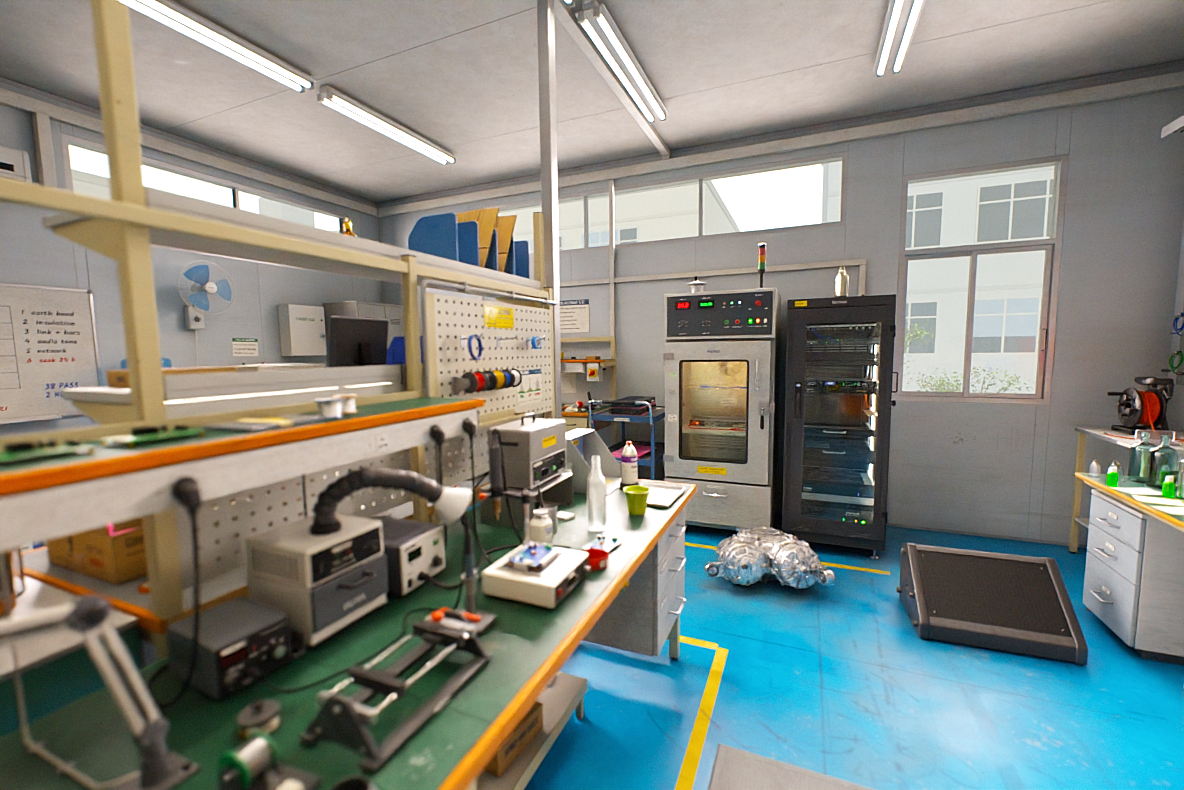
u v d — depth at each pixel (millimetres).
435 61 2857
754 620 2510
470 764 707
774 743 1729
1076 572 2984
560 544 1500
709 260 4152
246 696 853
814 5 2434
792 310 3202
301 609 974
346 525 1094
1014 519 3482
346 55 2787
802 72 3027
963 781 1568
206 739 759
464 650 948
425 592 1213
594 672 2124
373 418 1085
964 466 3571
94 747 746
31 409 3095
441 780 680
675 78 3074
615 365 4515
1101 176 3141
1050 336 3316
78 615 602
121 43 889
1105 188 3139
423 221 1875
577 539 1538
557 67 2936
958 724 1804
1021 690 1976
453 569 1339
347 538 1040
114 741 757
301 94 3199
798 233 3864
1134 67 3025
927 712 1865
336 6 2392
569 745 1734
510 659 945
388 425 1131
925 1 2417
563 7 2358
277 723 783
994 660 2165
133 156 909
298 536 1033
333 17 2470
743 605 2657
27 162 2920
